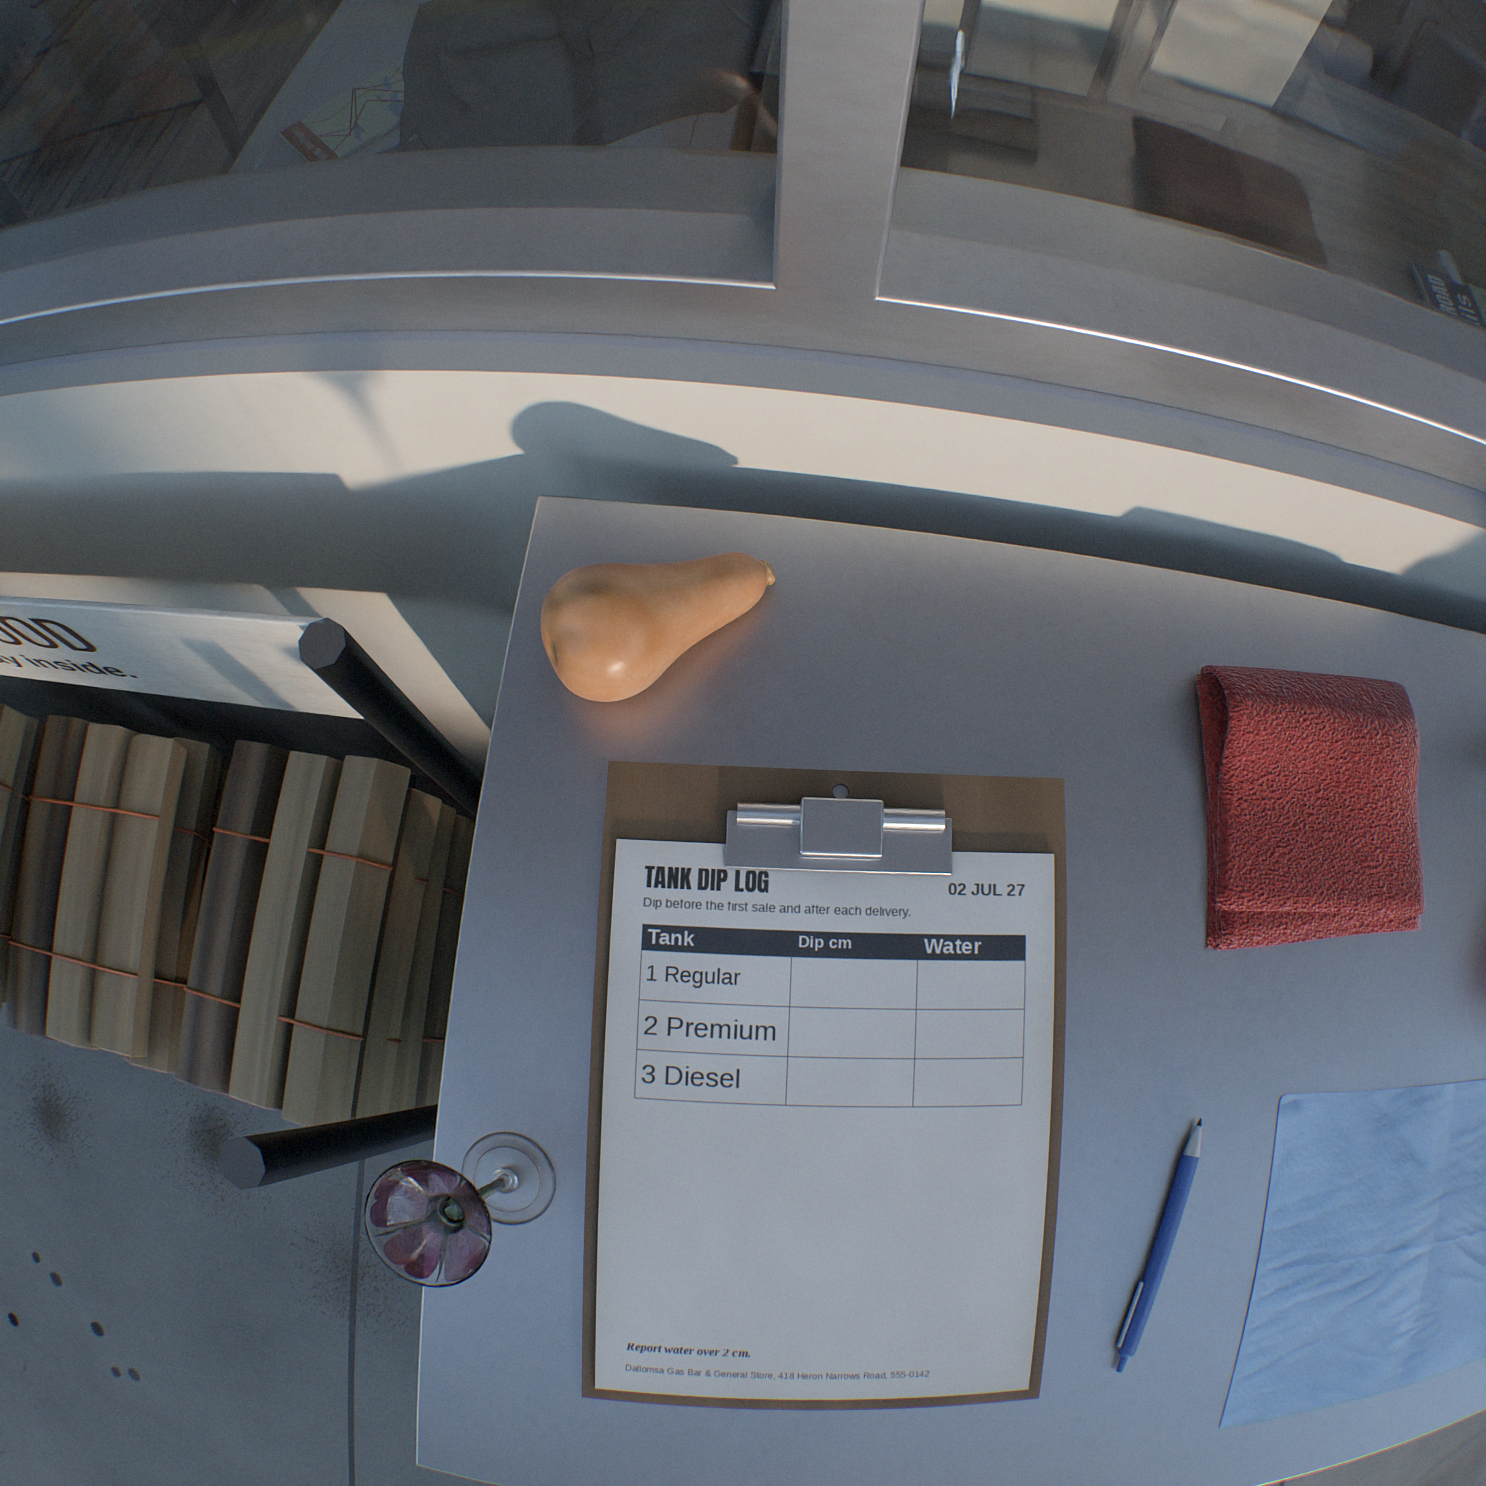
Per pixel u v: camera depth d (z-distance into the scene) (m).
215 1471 1.139
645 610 0.482
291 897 1.005
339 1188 1.302
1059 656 0.540
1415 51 1.353
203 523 0.699
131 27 2.138
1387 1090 0.471
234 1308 1.236
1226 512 0.542
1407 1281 0.434
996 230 0.470
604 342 0.506
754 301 0.469
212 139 1.894
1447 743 0.528
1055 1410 0.429
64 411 0.536
